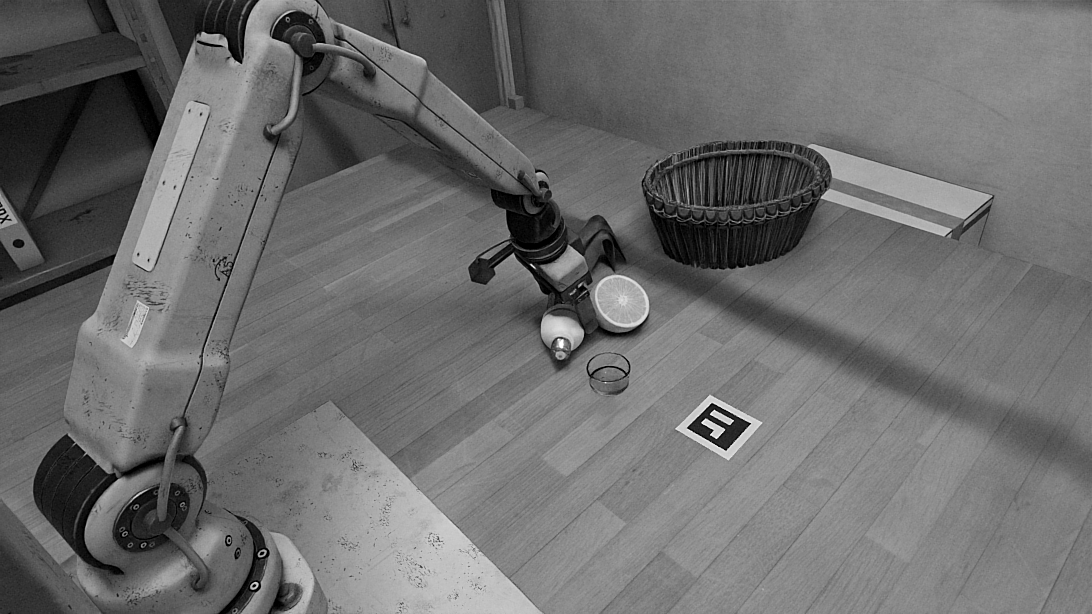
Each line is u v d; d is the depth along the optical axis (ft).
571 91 7.225
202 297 1.491
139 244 1.518
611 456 2.505
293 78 1.511
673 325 3.087
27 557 0.731
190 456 1.609
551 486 2.419
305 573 2.021
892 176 4.706
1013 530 2.120
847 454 2.414
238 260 1.535
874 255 3.388
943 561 2.059
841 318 3.020
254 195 1.521
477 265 2.679
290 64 1.501
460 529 2.308
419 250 3.832
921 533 2.140
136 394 1.423
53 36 5.689
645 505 2.318
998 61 4.205
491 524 2.313
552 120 5.232
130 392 1.424
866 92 4.899
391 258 3.789
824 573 2.062
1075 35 3.868
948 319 2.949
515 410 2.742
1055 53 3.974
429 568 2.162
